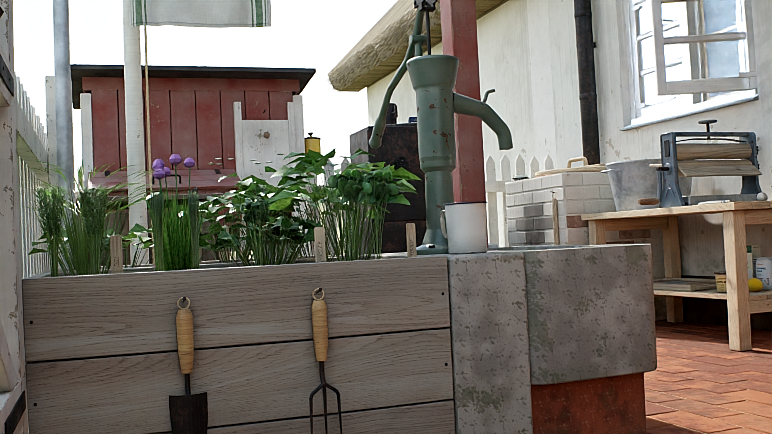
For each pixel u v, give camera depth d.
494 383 1.772
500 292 1.785
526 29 5.725
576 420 1.880
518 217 4.638
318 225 1.930
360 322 1.679
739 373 2.685
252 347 1.606
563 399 1.871
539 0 5.540
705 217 4.085
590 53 4.866
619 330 1.880
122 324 1.527
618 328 1.879
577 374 1.840
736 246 3.155
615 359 1.874
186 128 4.005
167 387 1.550
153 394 1.541
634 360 1.891
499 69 6.136
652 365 1.908
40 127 2.949
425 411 1.718
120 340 1.525
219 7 2.606
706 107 4.055
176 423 1.532
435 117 1.977
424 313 1.725
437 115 1.977
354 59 8.411
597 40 4.916
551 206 4.292
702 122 3.616
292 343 1.632
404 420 1.702
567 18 5.220
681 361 2.999
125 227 2.903
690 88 3.827
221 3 2.605
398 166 4.484
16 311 1.401
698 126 4.109
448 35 2.653
